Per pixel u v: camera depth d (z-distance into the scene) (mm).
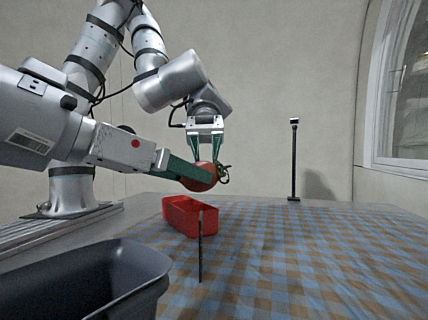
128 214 945
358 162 1787
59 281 259
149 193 1393
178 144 2319
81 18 2518
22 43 2719
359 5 1855
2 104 230
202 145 2251
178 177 424
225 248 609
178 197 911
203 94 603
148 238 684
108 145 283
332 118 1933
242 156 2151
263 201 1155
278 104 2038
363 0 1850
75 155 282
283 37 1998
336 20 1893
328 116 1940
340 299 416
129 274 280
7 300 237
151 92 660
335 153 1942
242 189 2170
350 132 1905
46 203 787
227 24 2118
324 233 721
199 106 609
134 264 276
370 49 1664
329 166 1960
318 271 501
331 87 1922
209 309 383
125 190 2518
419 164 1143
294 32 1974
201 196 1283
